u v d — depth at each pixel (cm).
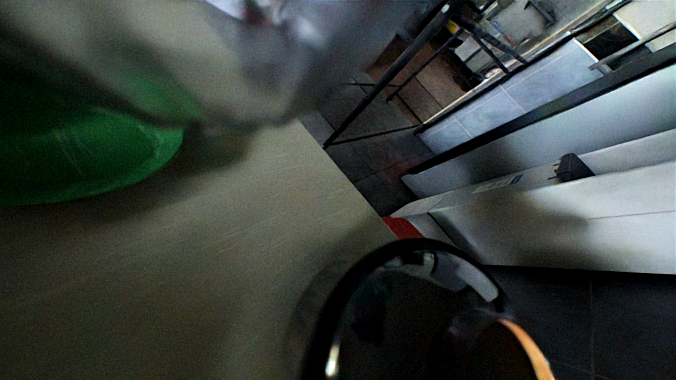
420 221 87.1
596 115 62.1
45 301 8.0
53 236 8.8
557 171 51.2
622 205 42.7
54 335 7.7
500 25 318.6
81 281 8.6
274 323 10.9
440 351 5.7
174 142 10.9
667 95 52.4
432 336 5.9
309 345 5.6
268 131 16.6
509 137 80.1
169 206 11.2
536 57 102.0
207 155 13.4
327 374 5.3
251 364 9.8
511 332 7.1
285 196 14.6
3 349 7.1
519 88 115.5
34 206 8.9
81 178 9.8
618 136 61.4
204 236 11.3
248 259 11.8
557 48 98.8
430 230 85.8
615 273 53.0
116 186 8.6
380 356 5.4
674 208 38.2
